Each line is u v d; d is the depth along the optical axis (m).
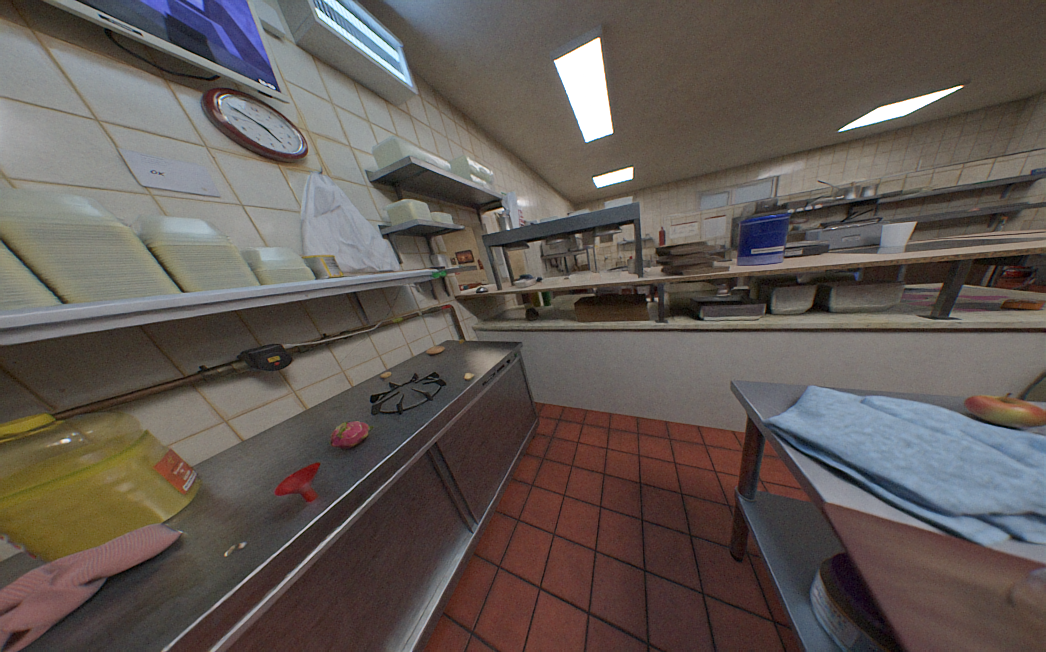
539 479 1.120
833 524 0.269
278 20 0.782
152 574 0.356
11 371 0.432
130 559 0.356
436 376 0.897
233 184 0.692
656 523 0.879
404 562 0.599
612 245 5.350
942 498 0.261
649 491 0.996
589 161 2.967
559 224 1.152
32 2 0.468
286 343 0.774
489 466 0.919
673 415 1.348
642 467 1.110
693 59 1.532
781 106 2.272
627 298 1.316
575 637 0.641
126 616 0.310
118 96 0.542
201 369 0.594
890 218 2.171
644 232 5.003
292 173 0.818
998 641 0.184
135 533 0.386
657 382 1.301
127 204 0.543
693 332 1.121
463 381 0.847
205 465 0.586
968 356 0.810
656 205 4.729
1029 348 0.752
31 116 0.460
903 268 1.893
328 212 0.861
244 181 0.713
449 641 0.664
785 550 0.524
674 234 2.856
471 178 1.400
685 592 0.695
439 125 1.501
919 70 1.993
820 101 2.278
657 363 1.255
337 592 0.468
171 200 0.596
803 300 0.991
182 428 0.589
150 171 0.568
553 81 1.556
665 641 0.614
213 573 0.346
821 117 2.626
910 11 1.392
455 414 0.765
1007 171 1.851
